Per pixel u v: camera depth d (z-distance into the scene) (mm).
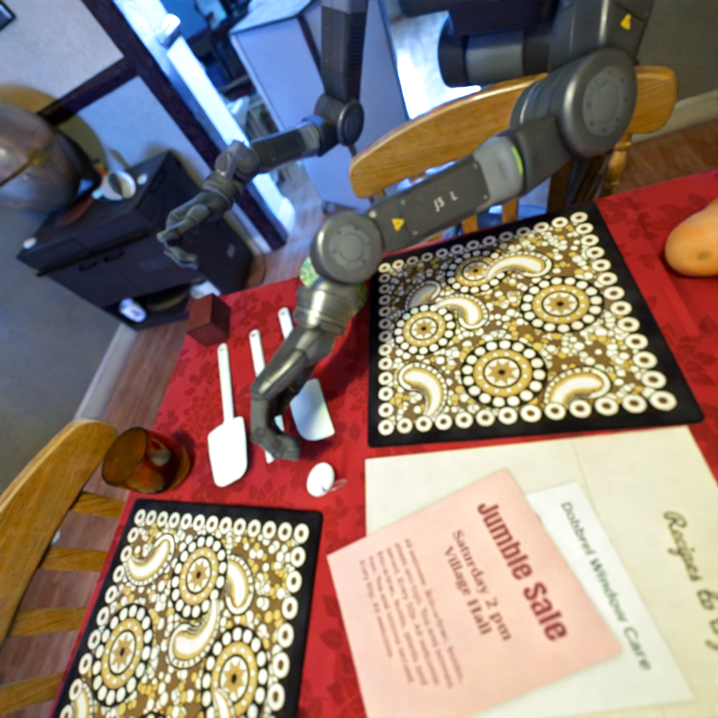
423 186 340
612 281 402
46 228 1650
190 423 550
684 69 1239
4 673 1312
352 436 433
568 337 389
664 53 1204
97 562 550
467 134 566
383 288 533
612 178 541
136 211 1345
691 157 1308
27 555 488
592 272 417
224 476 458
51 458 516
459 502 346
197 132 1499
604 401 344
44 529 506
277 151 700
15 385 1575
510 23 583
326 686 317
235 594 386
